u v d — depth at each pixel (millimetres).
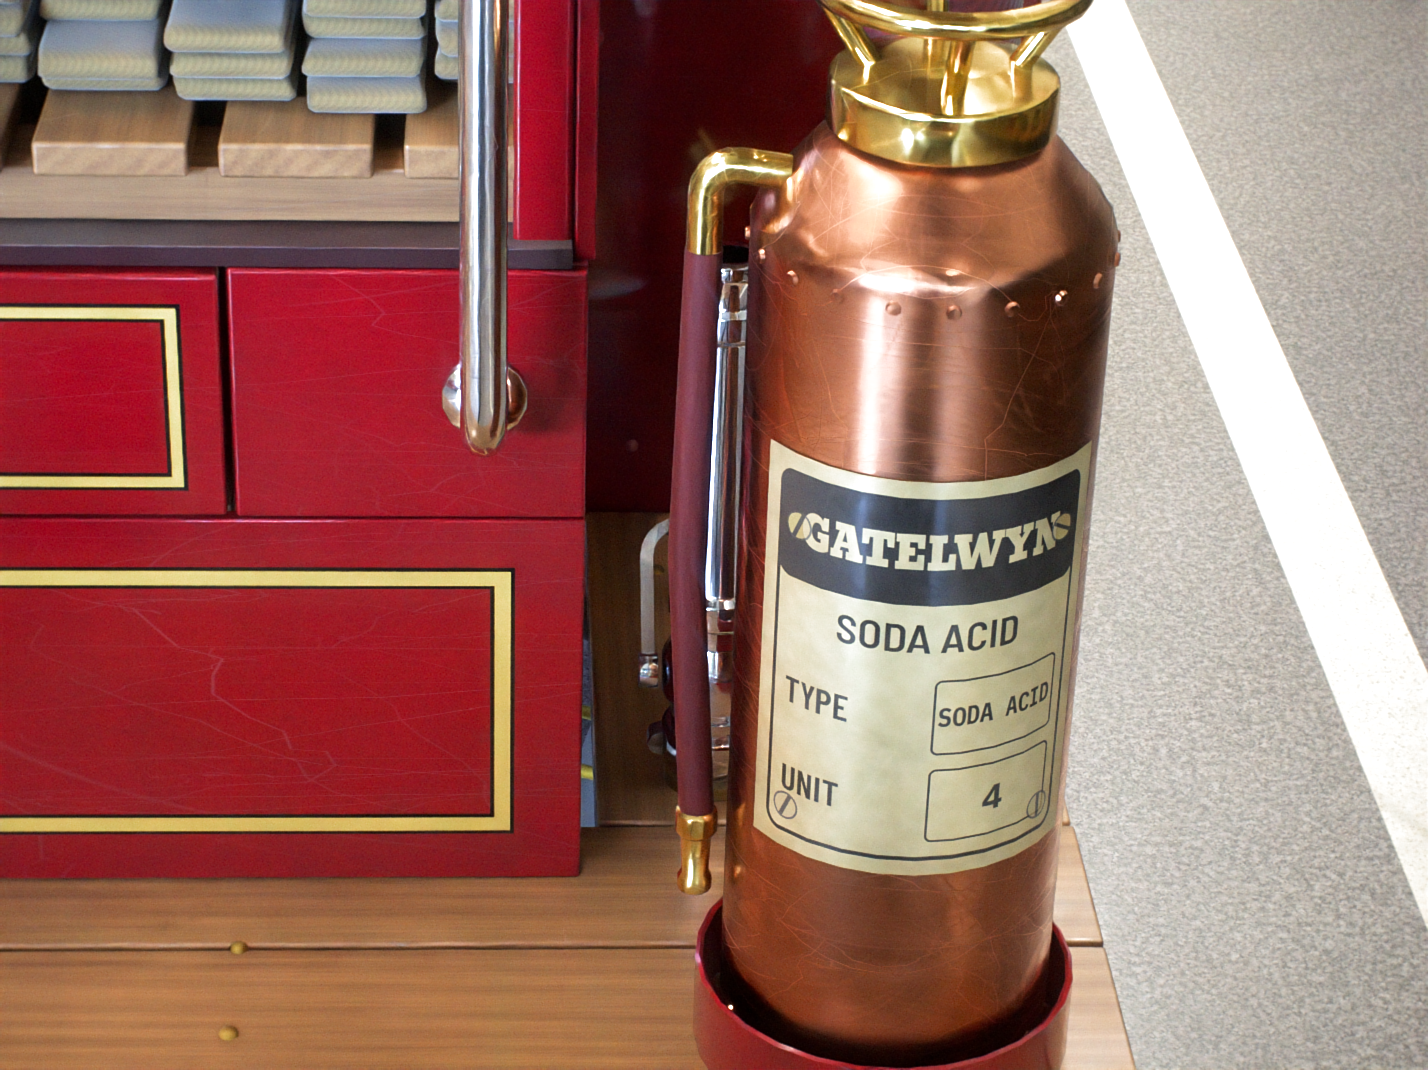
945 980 1781
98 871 2003
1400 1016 2914
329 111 1837
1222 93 4791
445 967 1942
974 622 1675
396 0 1812
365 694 1954
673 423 2398
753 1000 1829
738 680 1767
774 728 1738
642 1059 1874
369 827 1997
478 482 1891
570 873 2021
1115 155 4580
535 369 1859
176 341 1835
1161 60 4897
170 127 1820
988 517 1648
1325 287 4226
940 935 1766
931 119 1582
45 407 1851
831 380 1625
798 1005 1803
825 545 1666
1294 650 3448
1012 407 1624
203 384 1849
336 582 1916
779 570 1695
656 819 2082
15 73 1856
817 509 1661
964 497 1639
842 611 1678
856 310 1602
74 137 1803
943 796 1722
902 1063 1803
